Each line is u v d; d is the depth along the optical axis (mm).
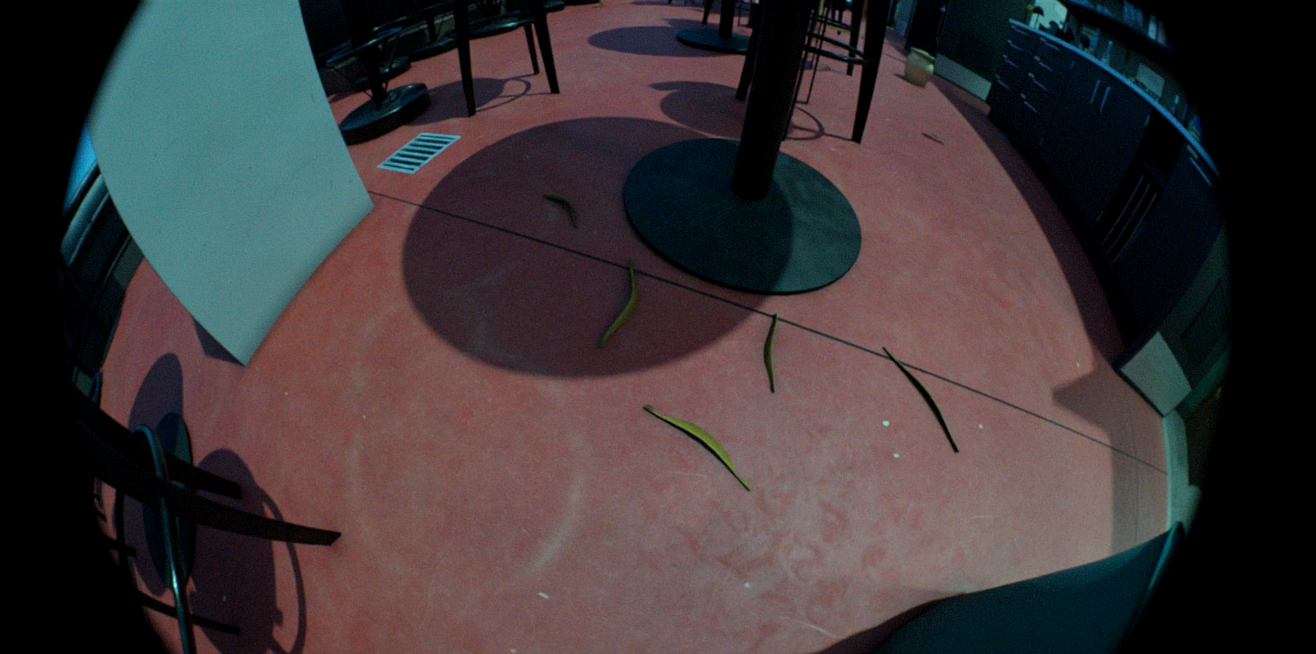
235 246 379
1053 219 913
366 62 859
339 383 450
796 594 312
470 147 868
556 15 2313
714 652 275
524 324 532
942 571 294
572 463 413
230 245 366
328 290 564
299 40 341
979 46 1862
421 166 823
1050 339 522
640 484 400
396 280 581
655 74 1217
